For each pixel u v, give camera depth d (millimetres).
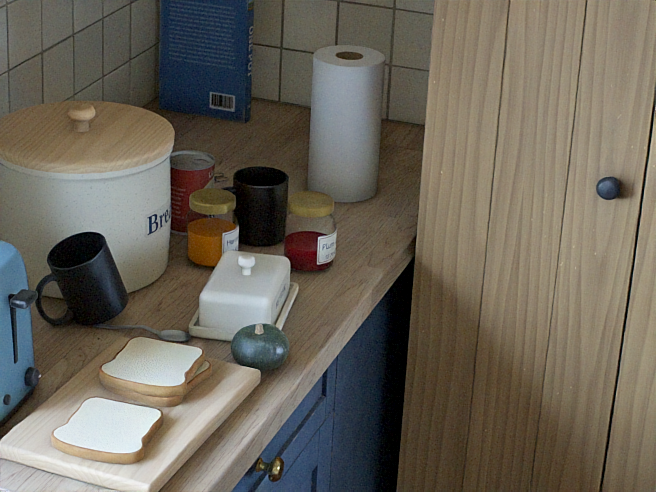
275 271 2164
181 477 1808
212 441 1882
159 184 2200
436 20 2276
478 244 2387
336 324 2169
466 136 2328
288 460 2178
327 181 2545
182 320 2159
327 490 2393
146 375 1924
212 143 2764
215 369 1999
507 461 2512
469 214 2374
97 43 2688
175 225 2410
